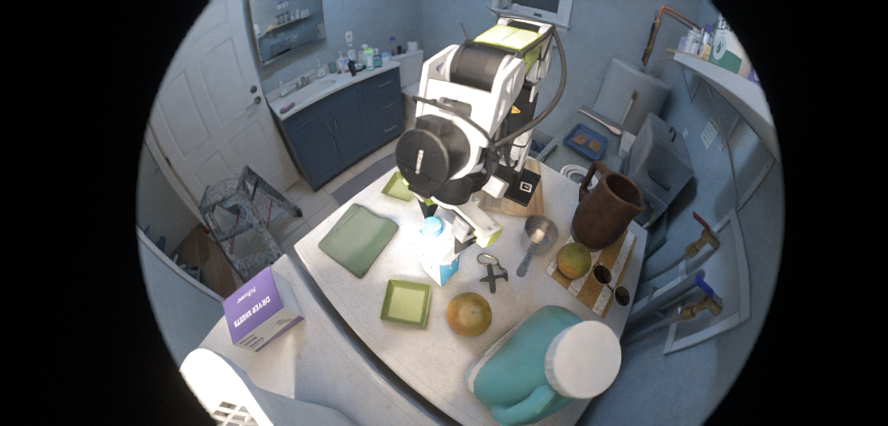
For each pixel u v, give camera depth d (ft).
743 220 0.658
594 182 2.491
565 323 0.623
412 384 1.048
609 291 1.427
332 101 4.744
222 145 3.443
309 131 4.647
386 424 0.861
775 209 0.323
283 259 1.443
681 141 1.765
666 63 3.121
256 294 1.001
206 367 0.270
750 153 0.643
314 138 4.900
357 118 5.690
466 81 0.677
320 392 0.912
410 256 1.574
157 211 2.663
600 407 1.095
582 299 1.397
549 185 2.090
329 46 4.908
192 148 2.612
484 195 1.888
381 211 1.797
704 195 1.319
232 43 2.271
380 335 1.218
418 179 0.662
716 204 1.072
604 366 0.429
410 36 6.908
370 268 1.492
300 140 4.580
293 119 4.119
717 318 0.590
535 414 0.423
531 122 0.737
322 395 0.902
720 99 1.162
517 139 1.543
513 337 0.810
